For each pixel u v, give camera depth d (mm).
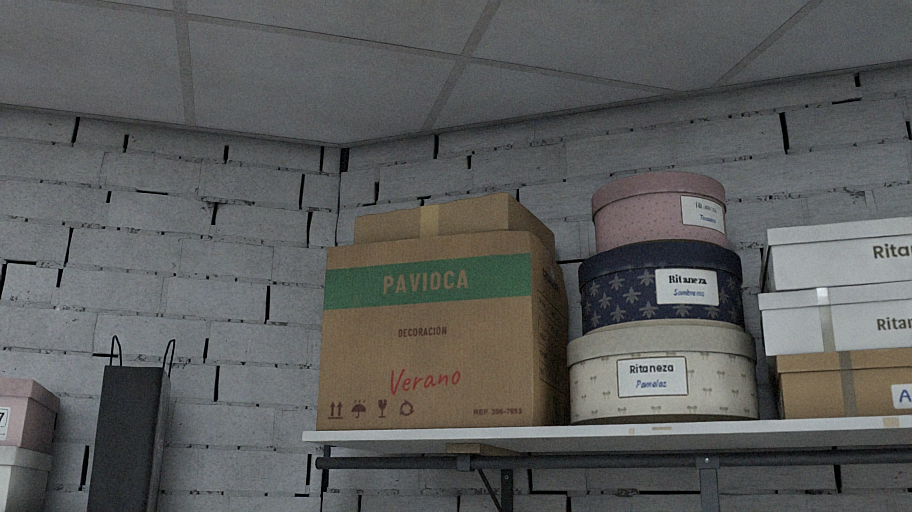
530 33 1651
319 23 1625
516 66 1774
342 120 2037
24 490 1546
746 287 1717
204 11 1584
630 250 1460
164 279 1965
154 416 1564
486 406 1446
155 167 2039
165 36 1671
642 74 1801
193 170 2065
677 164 1851
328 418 1542
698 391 1346
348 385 1548
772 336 1332
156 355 1907
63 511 1754
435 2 1551
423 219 1638
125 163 2021
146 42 1693
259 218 2075
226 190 2072
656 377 1360
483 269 1528
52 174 1962
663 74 1799
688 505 1627
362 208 2114
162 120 2045
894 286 1280
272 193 2103
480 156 2039
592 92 1884
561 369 1681
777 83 1823
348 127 2075
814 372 1288
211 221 2042
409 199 2074
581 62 1756
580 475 1720
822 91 1781
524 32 1647
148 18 1608
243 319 1988
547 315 1596
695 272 1430
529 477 1771
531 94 1897
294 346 2002
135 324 1914
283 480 1902
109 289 1921
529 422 1417
